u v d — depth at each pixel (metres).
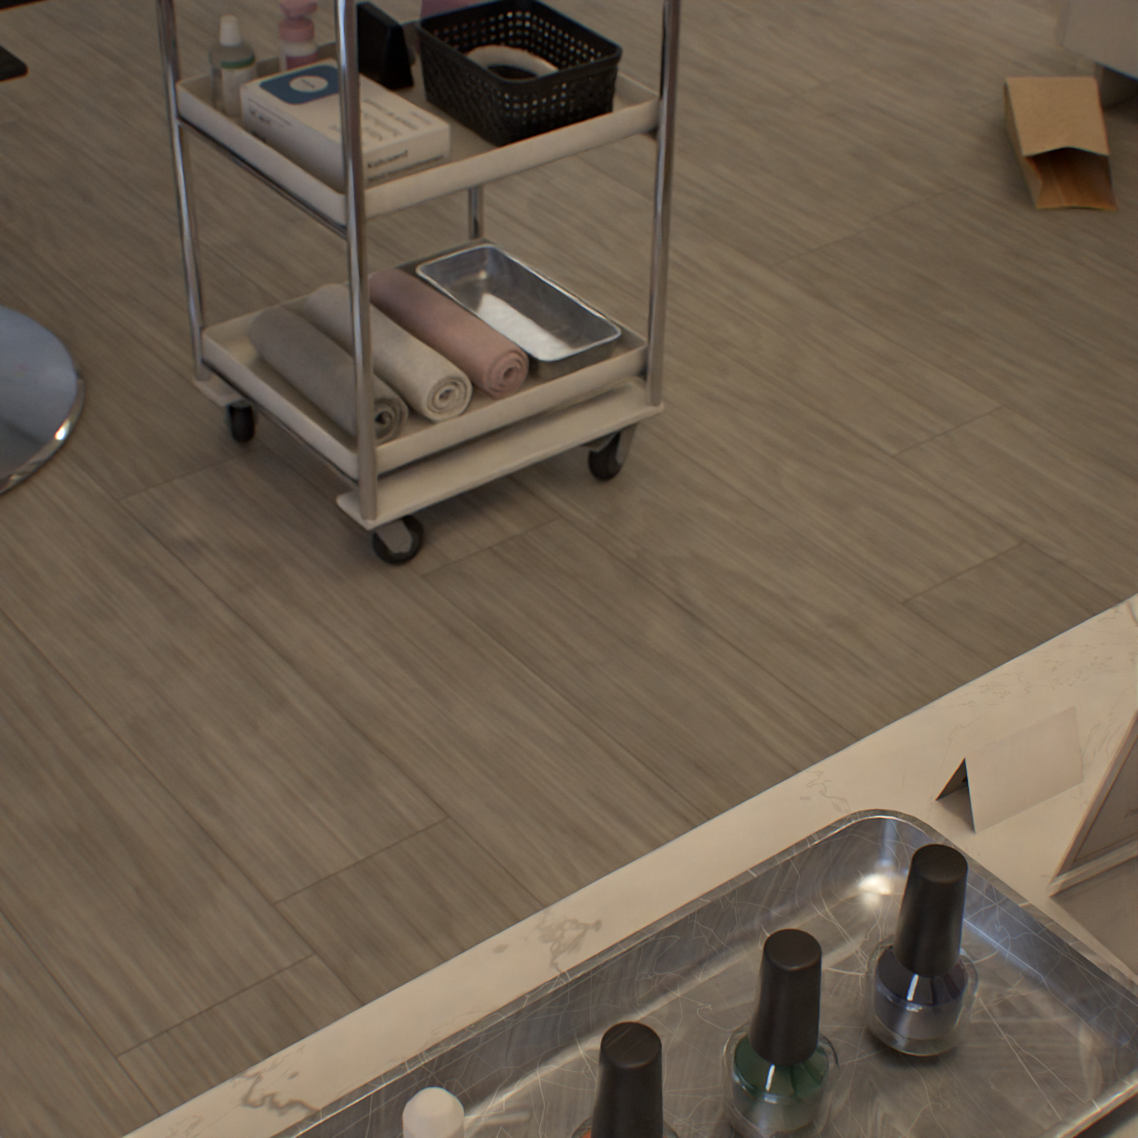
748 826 0.709
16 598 2.274
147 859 1.963
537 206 3.027
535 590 2.302
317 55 2.264
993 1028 0.640
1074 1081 0.625
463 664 2.198
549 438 2.373
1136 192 3.091
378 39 2.270
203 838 1.986
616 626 2.254
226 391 2.438
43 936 1.884
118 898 1.922
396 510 2.256
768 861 0.665
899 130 3.247
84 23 3.509
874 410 2.608
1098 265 2.914
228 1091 0.617
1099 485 2.485
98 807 2.017
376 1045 0.631
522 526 2.398
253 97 2.146
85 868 1.952
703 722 2.132
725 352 2.713
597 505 2.434
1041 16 3.609
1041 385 2.661
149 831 1.992
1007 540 2.394
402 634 2.236
